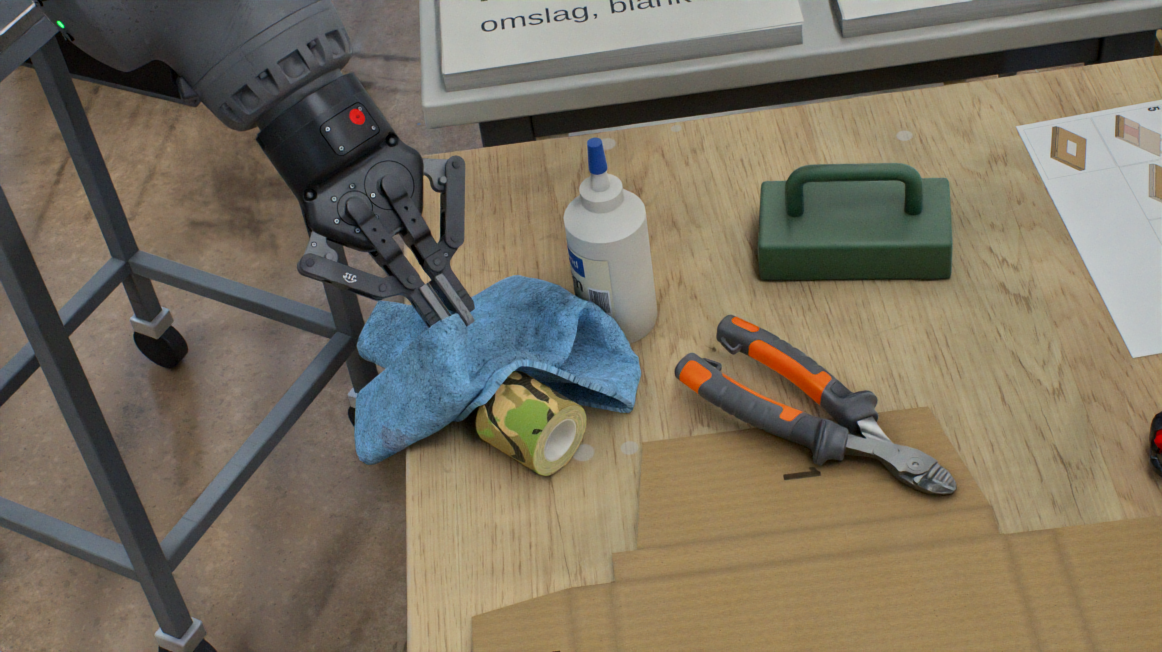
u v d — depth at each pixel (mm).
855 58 1551
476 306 1302
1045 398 1203
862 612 1100
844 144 1398
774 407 1186
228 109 1164
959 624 1087
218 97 1156
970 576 1110
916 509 1148
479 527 1179
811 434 1174
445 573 1156
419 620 1134
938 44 1547
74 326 2305
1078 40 1557
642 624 1110
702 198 1373
